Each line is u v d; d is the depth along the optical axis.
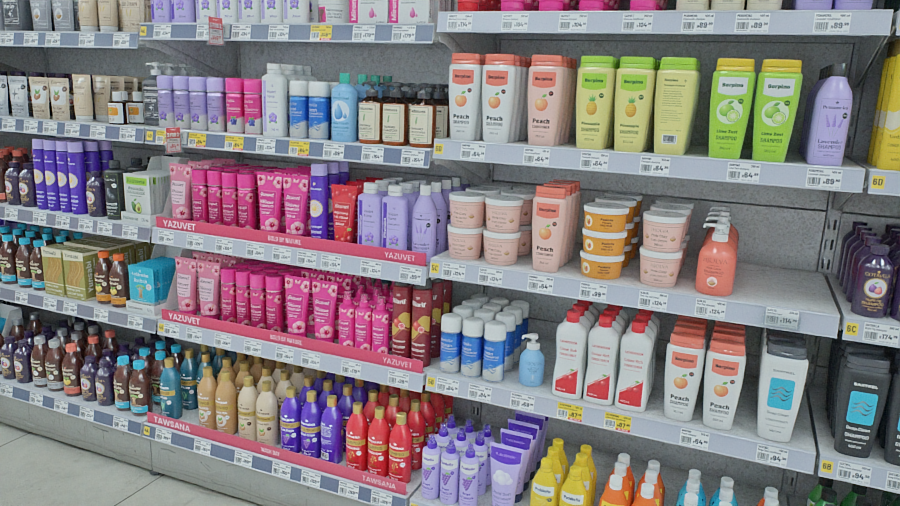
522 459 1.744
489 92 1.580
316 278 2.015
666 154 1.457
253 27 1.767
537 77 1.530
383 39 1.628
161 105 1.964
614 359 1.602
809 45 1.641
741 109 1.385
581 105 1.509
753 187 1.750
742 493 1.853
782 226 1.741
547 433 2.109
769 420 1.481
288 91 1.857
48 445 2.316
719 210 1.792
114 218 2.125
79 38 2.003
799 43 1.649
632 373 1.581
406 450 1.807
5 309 2.552
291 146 1.791
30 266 2.322
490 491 1.816
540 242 1.606
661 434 1.555
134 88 2.242
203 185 2.001
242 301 2.019
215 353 2.286
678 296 1.484
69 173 2.159
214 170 1.986
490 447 1.698
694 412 1.606
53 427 2.318
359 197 1.792
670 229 1.491
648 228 1.516
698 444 1.525
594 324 1.712
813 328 1.388
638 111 1.463
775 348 1.451
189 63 2.103
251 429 2.003
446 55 1.998
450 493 1.743
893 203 1.638
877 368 1.385
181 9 1.872
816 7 1.299
